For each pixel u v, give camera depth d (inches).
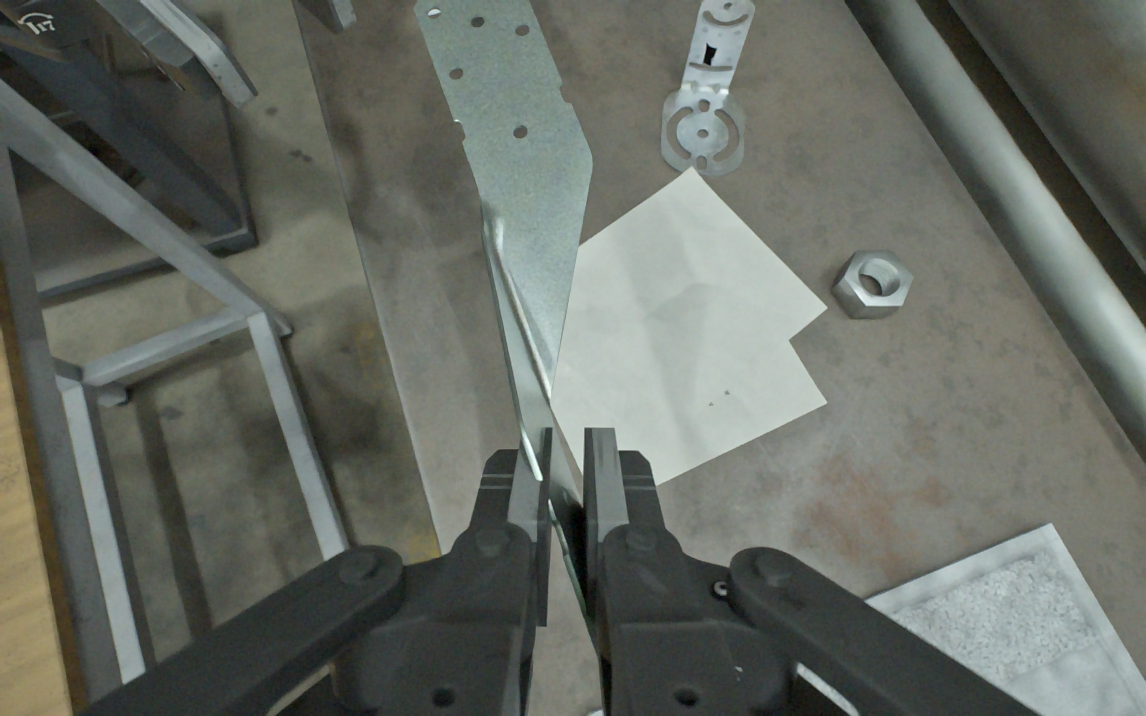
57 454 18.44
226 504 44.44
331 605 3.09
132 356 42.37
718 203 12.72
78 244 48.07
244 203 50.04
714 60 12.87
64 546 17.19
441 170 12.89
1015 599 10.15
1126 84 10.46
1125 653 9.91
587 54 13.99
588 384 11.38
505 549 3.52
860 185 12.96
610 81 13.75
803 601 3.18
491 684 2.44
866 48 14.21
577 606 10.14
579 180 6.24
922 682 2.71
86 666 16.17
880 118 13.55
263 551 43.43
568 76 13.77
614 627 2.97
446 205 12.61
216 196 45.64
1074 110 11.33
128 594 37.45
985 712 2.58
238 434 46.13
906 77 15.23
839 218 12.69
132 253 47.90
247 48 58.27
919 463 11.03
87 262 47.57
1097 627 10.03
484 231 6.02
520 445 4.79
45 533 16.66
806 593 3.23
